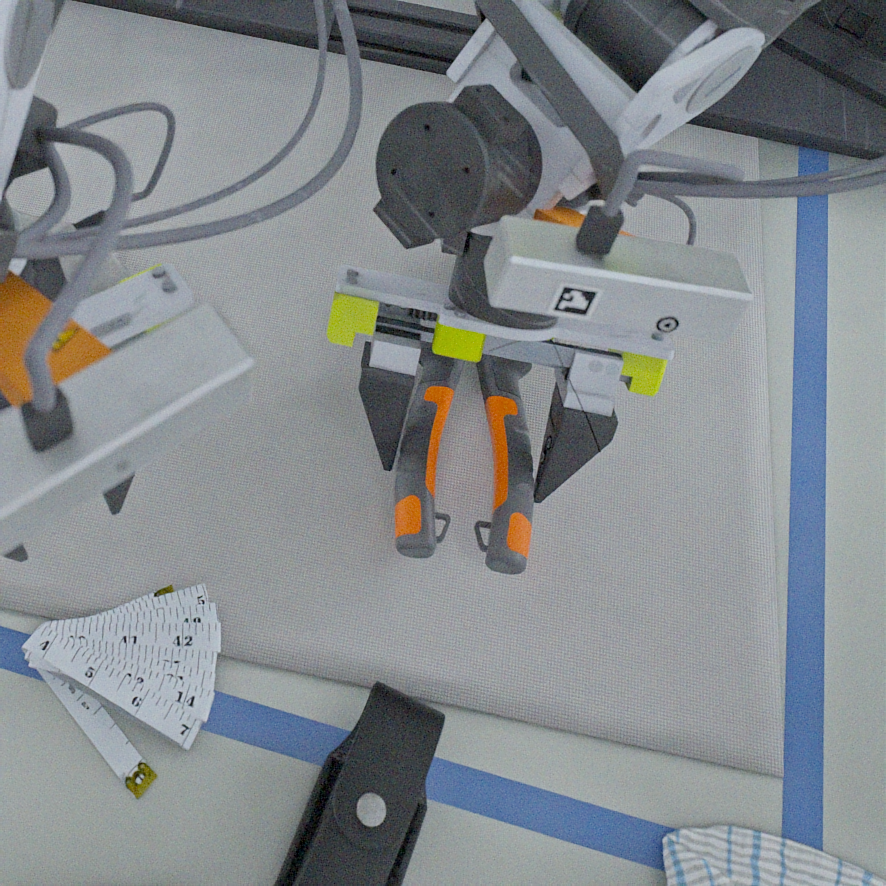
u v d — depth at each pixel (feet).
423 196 1.564
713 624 1.828
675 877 1.612
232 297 2.124
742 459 1.970
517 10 1.566
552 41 1.566
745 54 1.533
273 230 2.200
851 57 2.250
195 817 1.684
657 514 1.920
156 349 1.047
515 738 1.744
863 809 1.698
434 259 2.170
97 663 1.765
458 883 1.644
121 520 1.905
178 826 1.677
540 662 1.795
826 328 2.108
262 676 1.786
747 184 1.565
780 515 1.927
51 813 1.684
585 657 1.800
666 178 1.599
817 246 2.198
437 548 1.887
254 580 1.856
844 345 2.091
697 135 2.326
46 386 0.899
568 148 1.568
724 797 1.705
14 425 0.998
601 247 1.337
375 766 1.614
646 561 1.879
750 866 1.646
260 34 2.433
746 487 1.945
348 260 2.167
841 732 1.753
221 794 1.700
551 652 1.803
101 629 1.799
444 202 1.542
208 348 1.049
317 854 1.572
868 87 2.215
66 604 1.833
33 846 1.662
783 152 2.313
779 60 2.282
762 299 2.131
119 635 1.795
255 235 2.193
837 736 1.750
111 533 1.894
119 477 1.044
